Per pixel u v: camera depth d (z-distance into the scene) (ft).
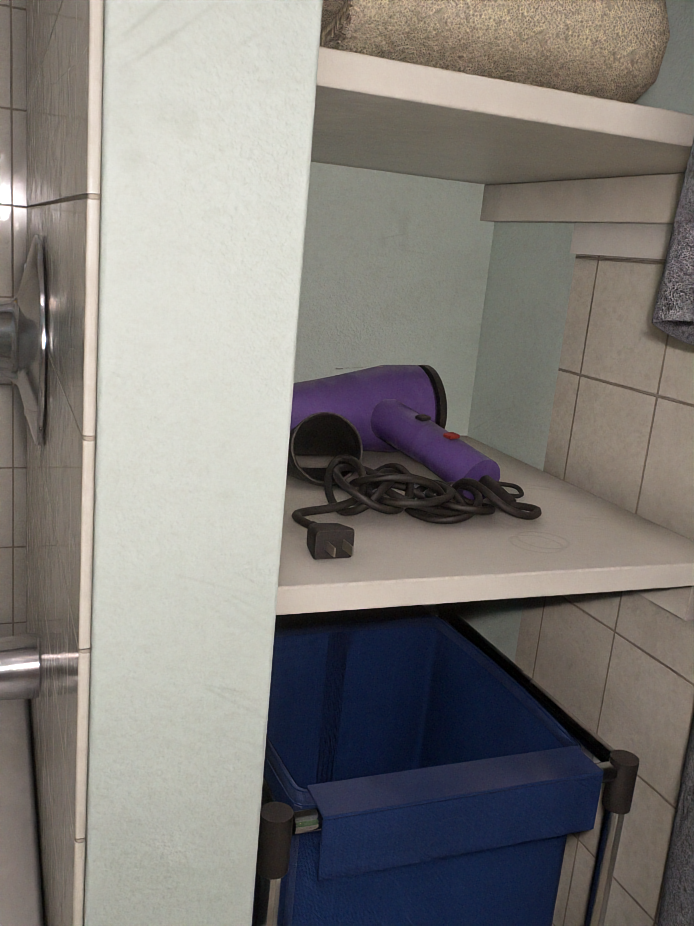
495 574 1.920
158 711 1.489
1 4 3.269
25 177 3.445
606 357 2.630
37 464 2.756
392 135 2.064
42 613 2.512
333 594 1.781
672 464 2.377
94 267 1.280
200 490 1.414
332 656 3.085
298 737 3.121
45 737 2.384
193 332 1.344
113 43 1.203
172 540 1.418
